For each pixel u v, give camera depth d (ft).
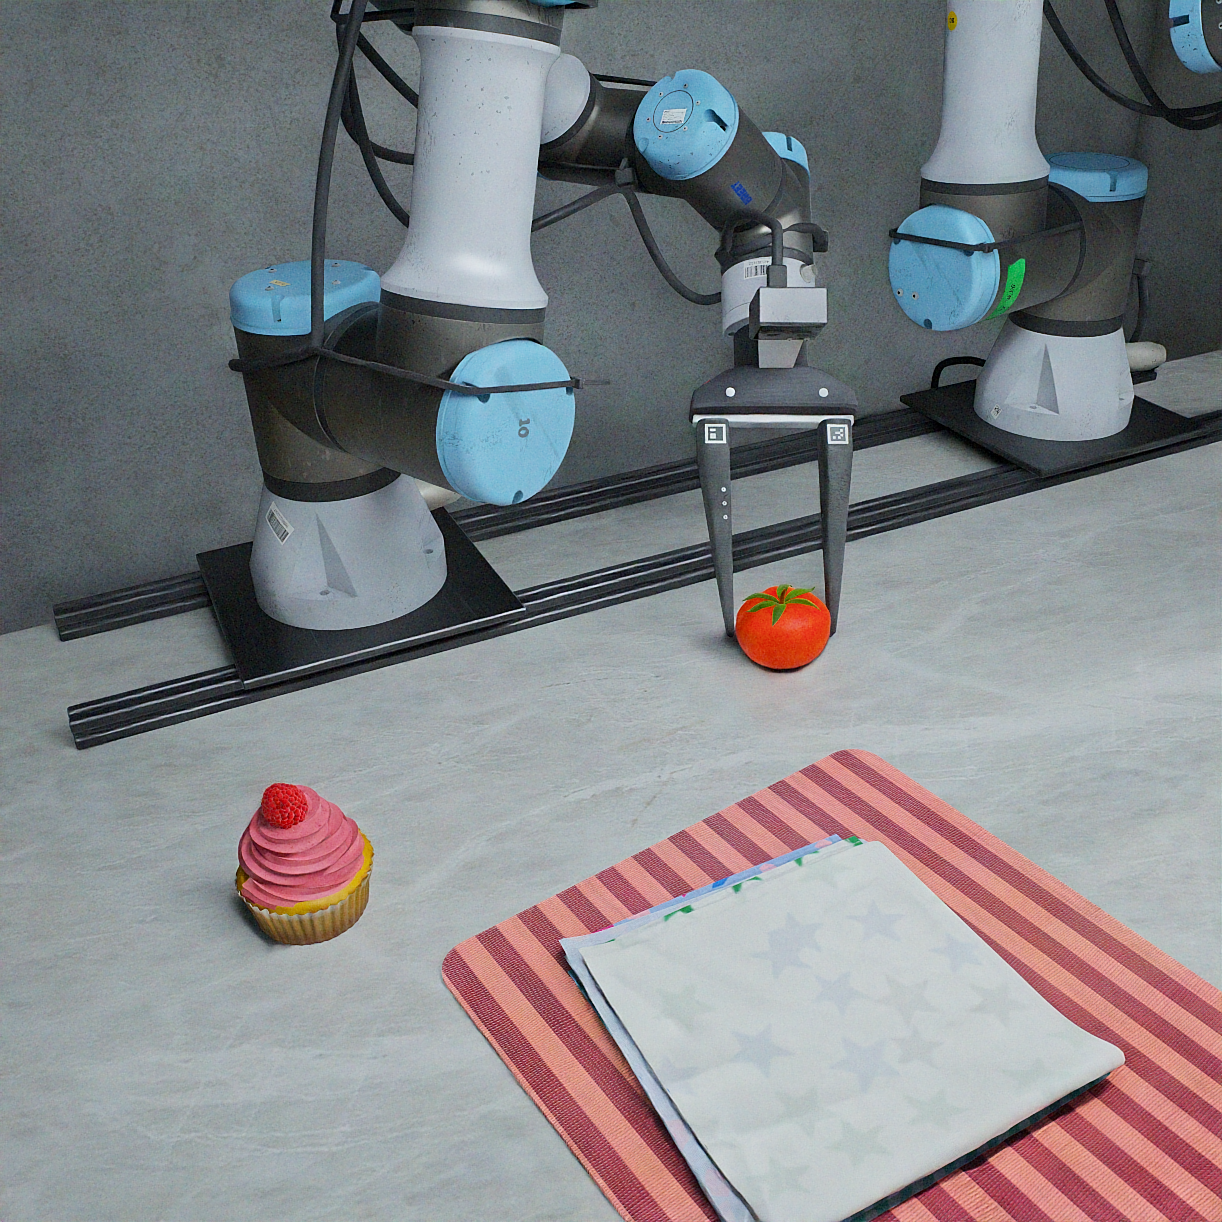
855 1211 1.420
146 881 2.017
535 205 5.090
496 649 2.592
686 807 2.138
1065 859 1.994
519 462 2.136
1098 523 2.994
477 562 2.742
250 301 2.249
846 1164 1.457
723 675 2.482
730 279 2.643
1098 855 1.999
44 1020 1.770
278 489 2.453
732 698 2.413
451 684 2.485
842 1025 1.661
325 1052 1.710
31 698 2.487
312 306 2.166
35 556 4.849
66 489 4.783
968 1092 1.548
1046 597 2.703
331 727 2.371
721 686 2.449
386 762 2.272
